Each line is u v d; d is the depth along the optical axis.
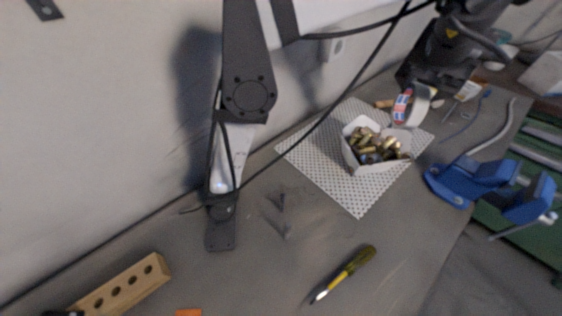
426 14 0.978
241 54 0.180
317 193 0.549
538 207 0.408
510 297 1.109
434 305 1.092
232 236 0.465
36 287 0.442
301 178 0.583
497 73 0.950
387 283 0.410
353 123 0.588
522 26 1.122
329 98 0.828
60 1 0.235
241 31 0.166
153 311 0.388
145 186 0.475
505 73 0.949
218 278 0.422
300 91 0.663
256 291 0.406
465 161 0.502
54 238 0.402
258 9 0.166
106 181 0.404
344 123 0.734
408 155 0.490
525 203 0.421
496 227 1.189
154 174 0.471
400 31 0.897
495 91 0.853
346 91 0.300
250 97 0.216
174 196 0.561
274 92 0.216
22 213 0.339
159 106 0.385
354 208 0.516
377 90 0.876
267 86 0.209
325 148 0.655
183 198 0.547
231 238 0.462
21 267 0.393
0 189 0.301
